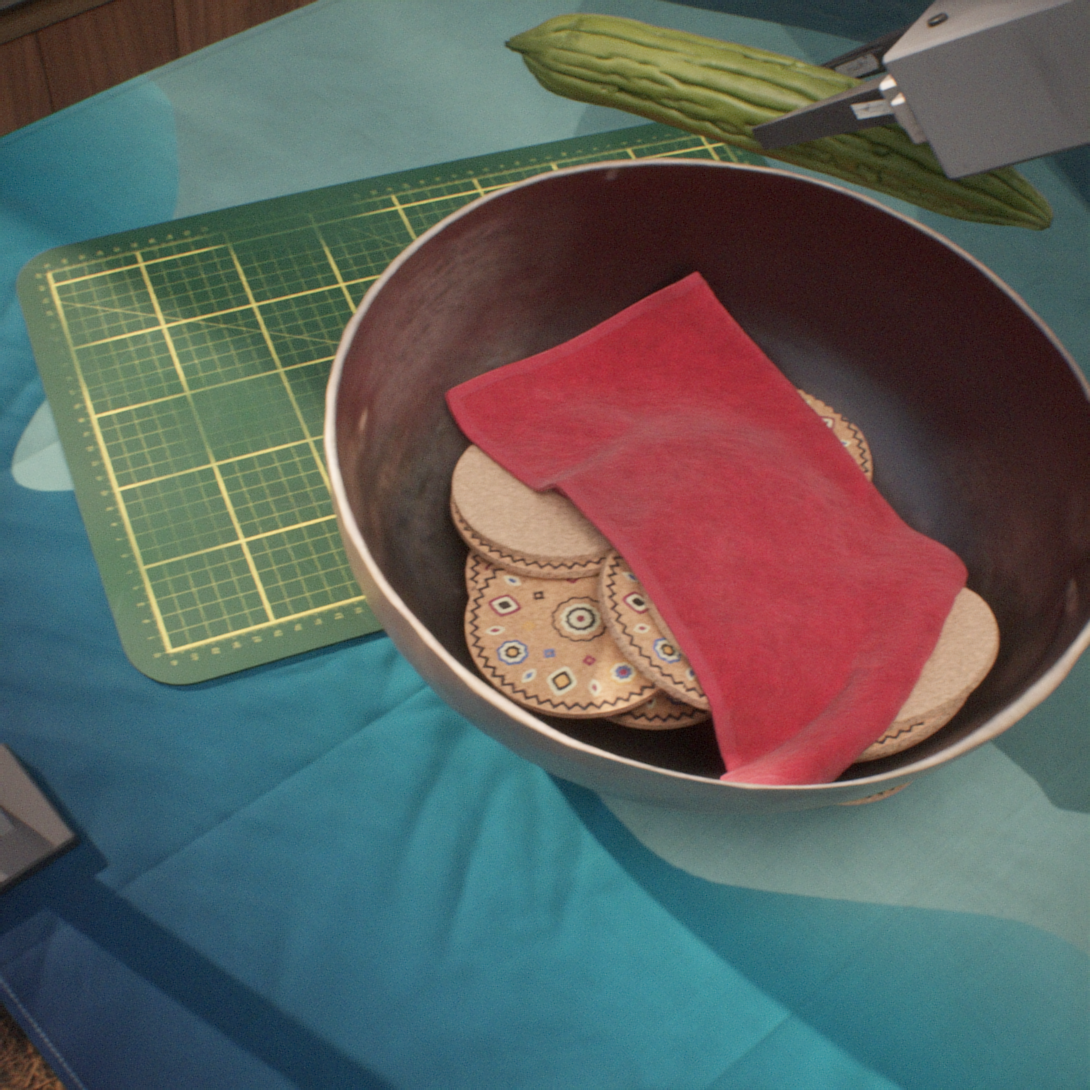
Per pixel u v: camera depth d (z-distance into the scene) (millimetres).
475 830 636
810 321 709
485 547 643
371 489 628
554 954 611
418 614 627
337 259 791
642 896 628
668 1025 600
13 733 636
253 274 780
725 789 512
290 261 787
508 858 631
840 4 964
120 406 727
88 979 584
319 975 596
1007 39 348
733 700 590
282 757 644
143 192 807
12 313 755
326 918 609
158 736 643
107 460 710
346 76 873
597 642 621
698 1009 605
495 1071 583
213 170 821
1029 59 348
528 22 917
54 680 651
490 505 655
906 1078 597
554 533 642
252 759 642
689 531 619
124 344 747
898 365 698
